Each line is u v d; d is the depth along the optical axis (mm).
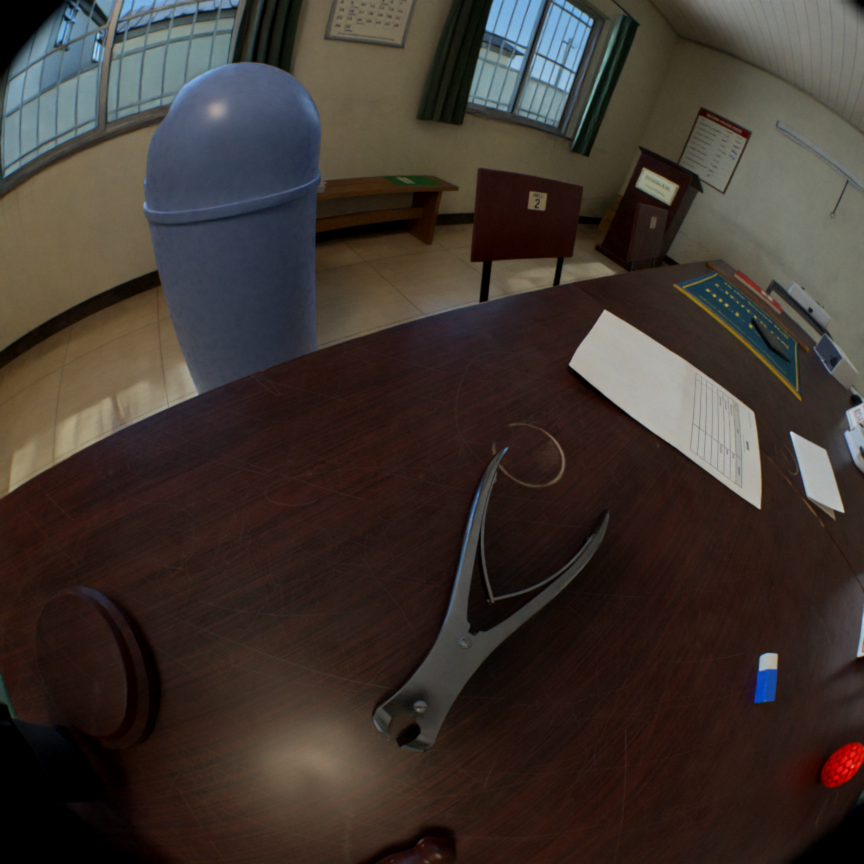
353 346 326
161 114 842
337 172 1738
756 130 2025
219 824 54
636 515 268
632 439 328
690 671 178
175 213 481
